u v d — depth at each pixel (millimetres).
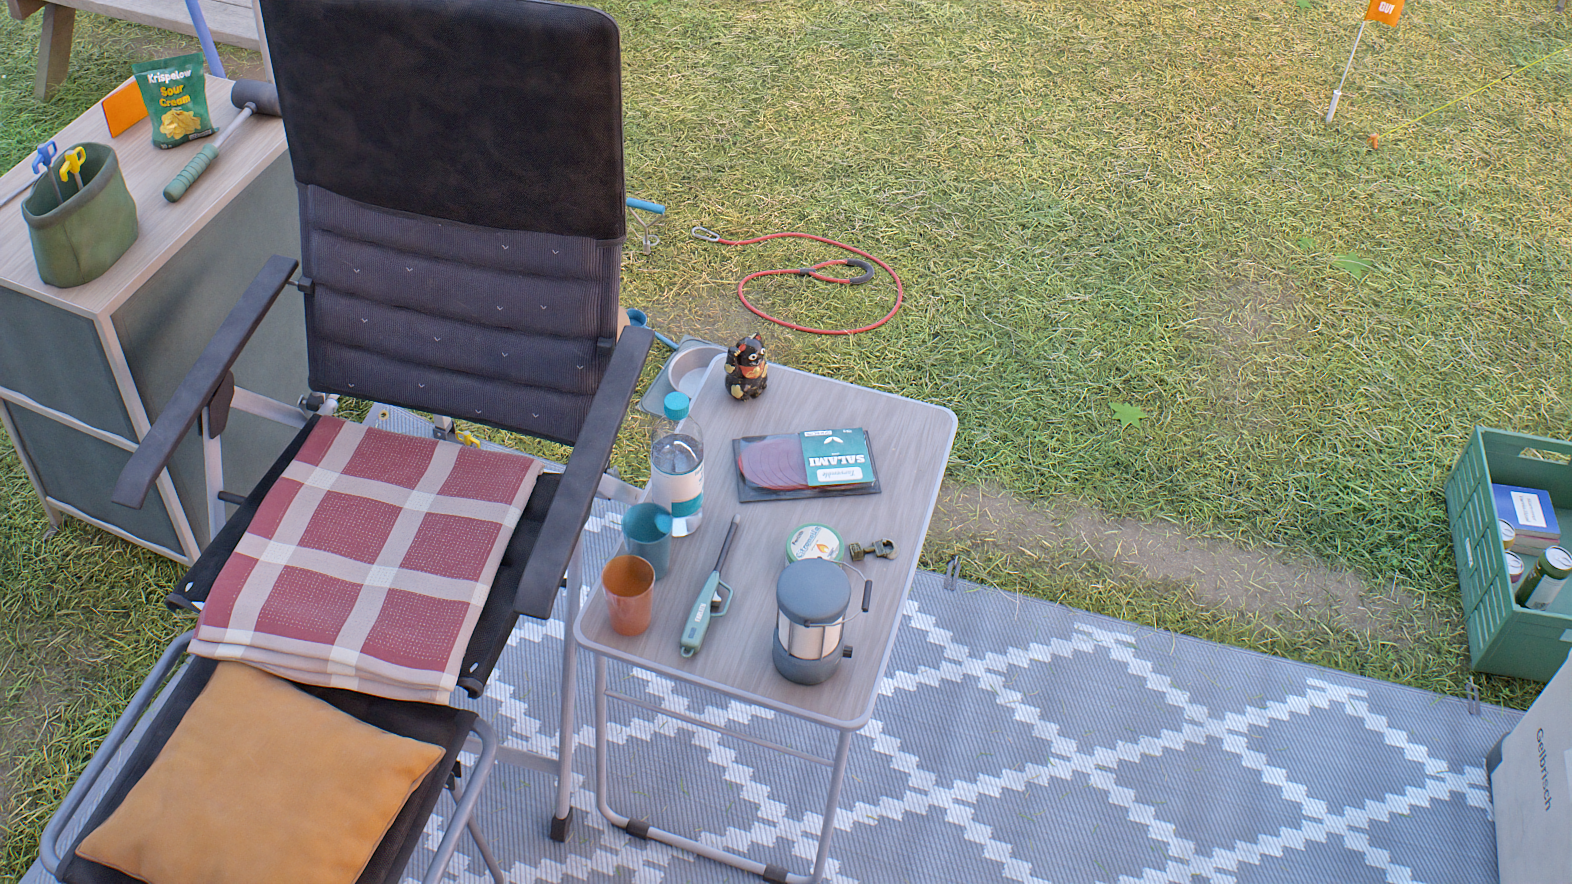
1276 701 2105
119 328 1892
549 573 1583
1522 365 2799
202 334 2099
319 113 1836
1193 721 2076
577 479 1698
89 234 1847
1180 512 2475
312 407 2080
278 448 2389
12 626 2133
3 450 2462
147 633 2151
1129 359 2821
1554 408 2691
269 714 1522
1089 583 2321
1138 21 4149
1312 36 4111
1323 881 1823
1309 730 2054
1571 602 2254
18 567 2241
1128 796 1960
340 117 1831
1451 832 1880
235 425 2234
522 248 1897
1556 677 1821
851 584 1756
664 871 1848
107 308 1838
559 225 1850
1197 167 3472
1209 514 2470
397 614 1665
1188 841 1891
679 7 4091
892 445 1976
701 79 3753
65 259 1832
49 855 1429
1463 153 3564
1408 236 3233
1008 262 3087
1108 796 1961
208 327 2112
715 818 1927
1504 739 1949
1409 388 2763
